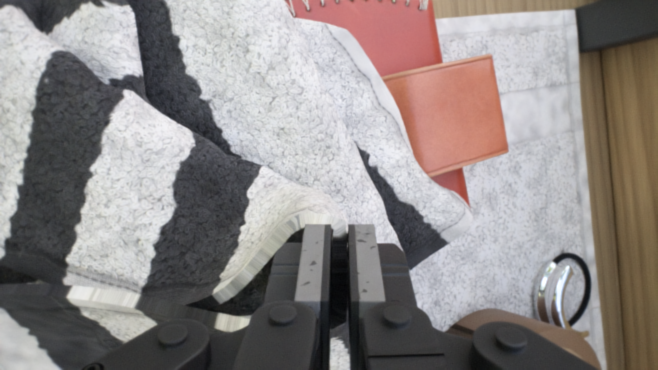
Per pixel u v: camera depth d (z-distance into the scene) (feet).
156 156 0.538
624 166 1.178
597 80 1.184
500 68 1.023
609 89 1.178
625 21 1.022
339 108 0.699
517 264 1.062
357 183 0.660
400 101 0.745
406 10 0.781
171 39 0.581
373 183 0.716
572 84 1.122
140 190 0.536
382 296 0.322
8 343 0.573
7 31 0.516
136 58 0.564
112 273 0.547
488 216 1.020
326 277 0.344
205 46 0.579
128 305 0.469
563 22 1.099
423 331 0.284
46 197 0.540
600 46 1.084
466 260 0.997
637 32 1.006
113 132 0.521
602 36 1.070
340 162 0.644
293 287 0.357
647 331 1.198
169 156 0.543
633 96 1.131
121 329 0.544
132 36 0.564
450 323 0.984
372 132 0.705
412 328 0.286
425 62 0.800
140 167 0.533
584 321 1.169
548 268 1.075
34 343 0.577
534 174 1.077
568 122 1.121
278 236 0.463
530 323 0.918
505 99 1.032
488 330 0.284
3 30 0.517
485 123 0.794
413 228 0.746
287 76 0.593
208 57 0.582
